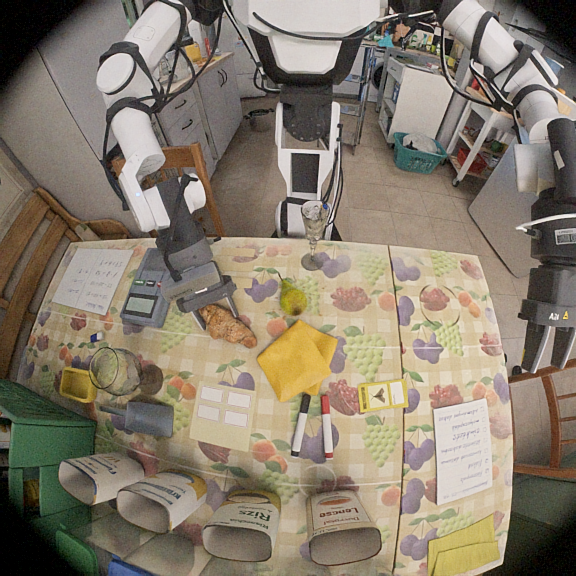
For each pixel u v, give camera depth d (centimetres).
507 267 146.0
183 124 117.9
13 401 24.3
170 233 25.5
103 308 50.5
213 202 81.9
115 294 52.8
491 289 137.1
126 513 20.5
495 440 35.9
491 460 33.6
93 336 46.1
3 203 52.5
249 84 260.8
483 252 152.0
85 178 73.2
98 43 41.0
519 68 19.6
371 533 23.1
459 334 47.8
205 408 41.2
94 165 68.2
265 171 190.3
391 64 158.6
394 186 182.5
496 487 30.7
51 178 68.8
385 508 31.9
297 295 46.2
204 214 167.1
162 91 32.3
